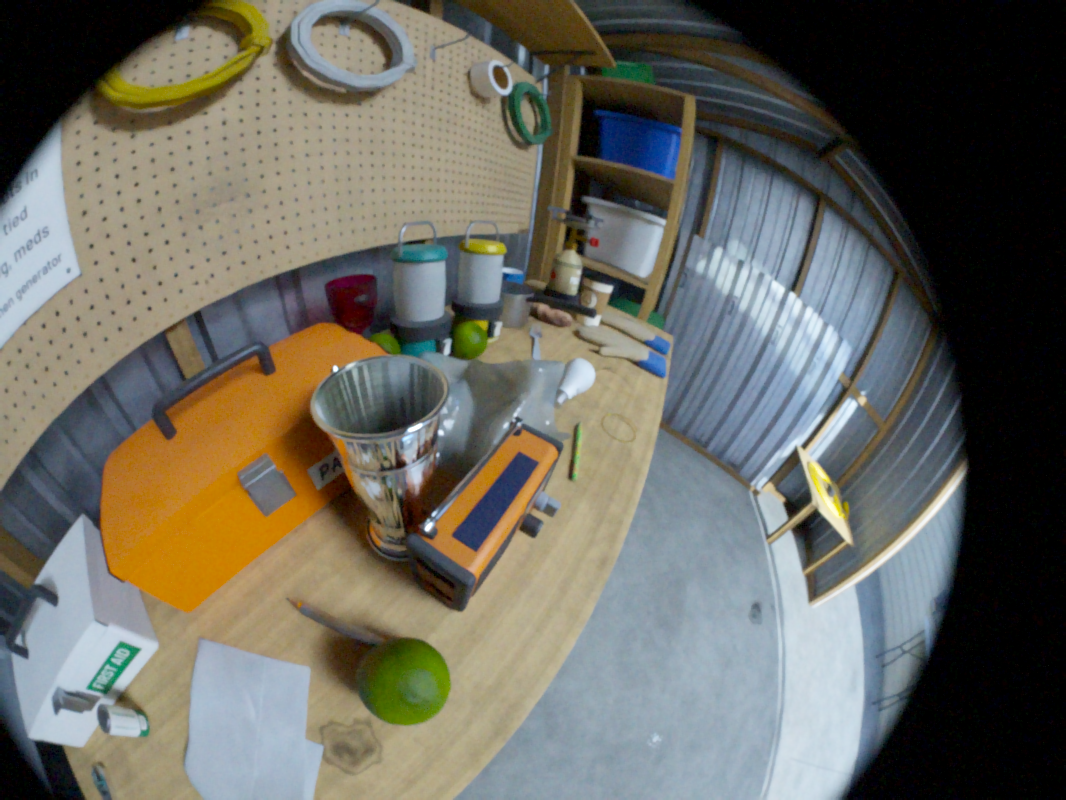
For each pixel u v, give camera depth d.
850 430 0.679
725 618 0.900
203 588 0.218
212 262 0.253
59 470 0.182
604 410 0.455
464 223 0.572
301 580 0.259
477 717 0.185
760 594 0.933
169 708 0.134
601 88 0.362
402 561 0.277
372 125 0.263
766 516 1.276
